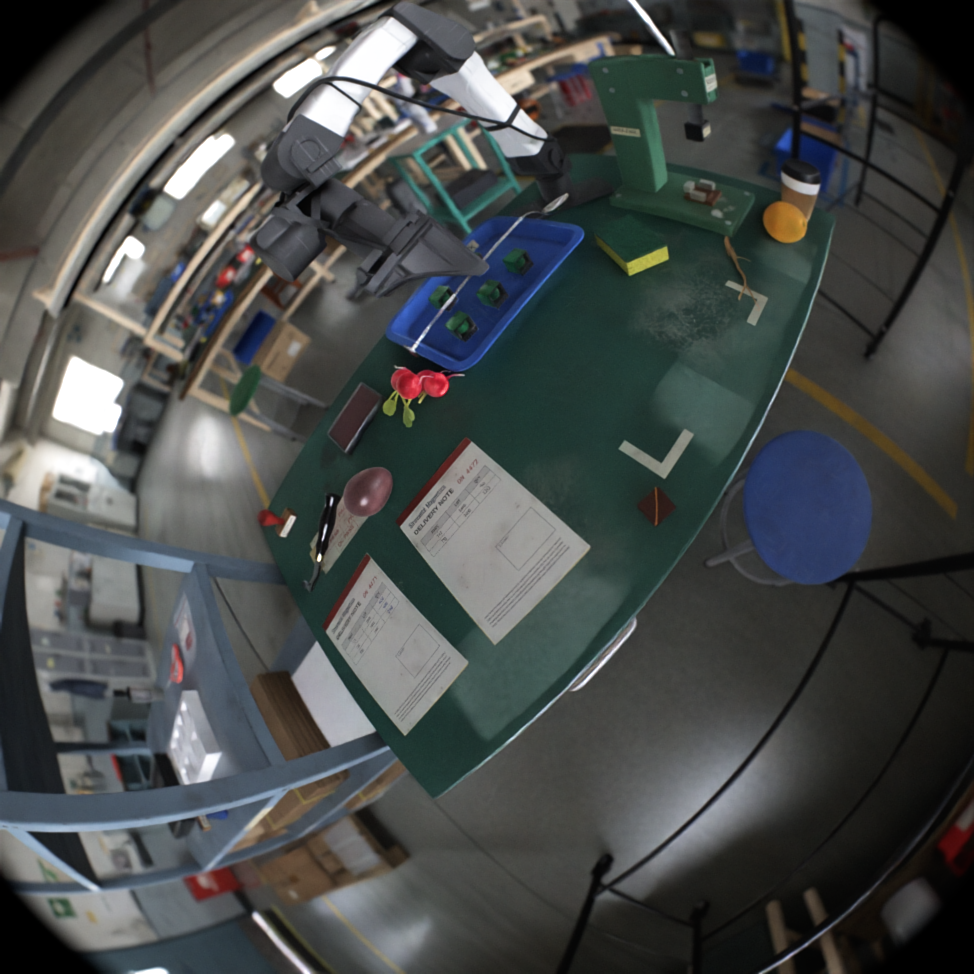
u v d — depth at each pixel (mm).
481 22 2952
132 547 399
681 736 778
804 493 474
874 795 332
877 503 657
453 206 1490
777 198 321
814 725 583
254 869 1282
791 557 461
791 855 403
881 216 659
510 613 362
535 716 319
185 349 1822
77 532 304
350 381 601
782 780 564
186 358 1645
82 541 311
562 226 449
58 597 2139
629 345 384
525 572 367
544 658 334
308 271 2868
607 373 388
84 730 1395
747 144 1128
